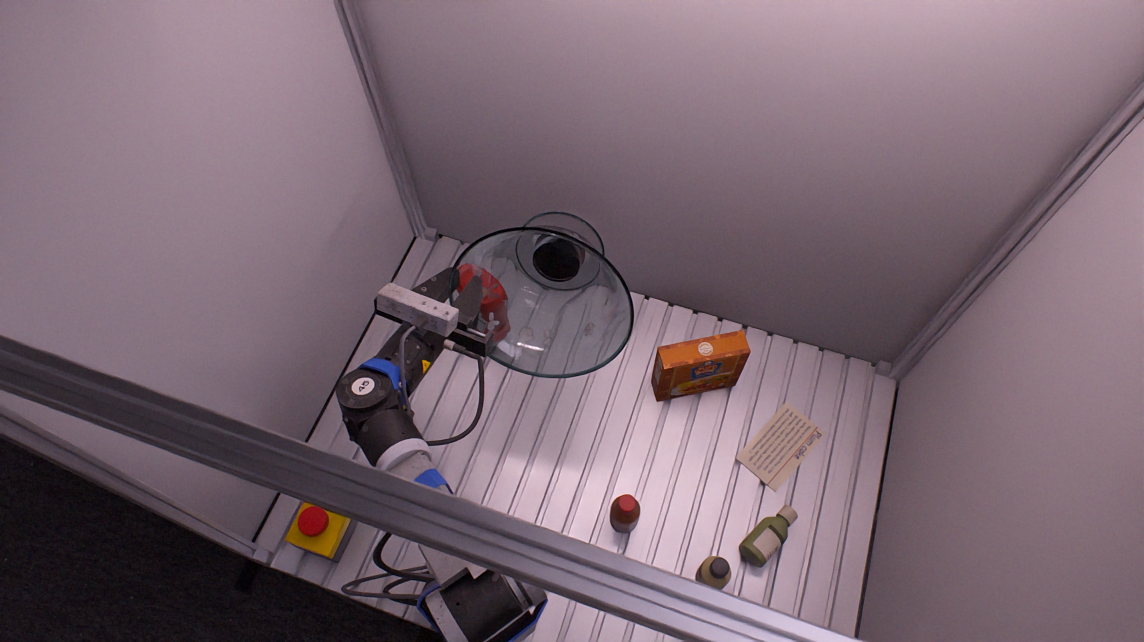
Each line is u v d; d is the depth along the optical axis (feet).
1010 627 2.165
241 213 2.862
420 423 3.951
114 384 1.107
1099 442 2.000
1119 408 1.956
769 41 2.580
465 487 3.792
